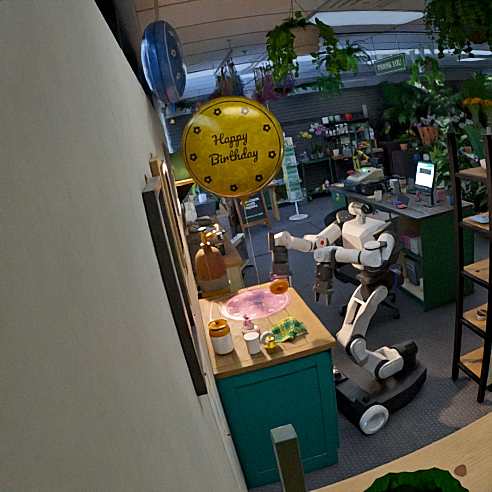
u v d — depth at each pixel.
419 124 8.418
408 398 2.482
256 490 2.094
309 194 9.209
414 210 3.637
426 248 3.484
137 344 0.301
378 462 2.091
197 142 1.622
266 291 2.673
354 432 2.404
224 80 4.278
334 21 3.271
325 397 2.019
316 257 2.056
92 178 0.274
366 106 9.397
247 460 2.045
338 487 0.625
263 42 3.935
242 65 5.318
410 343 2.635
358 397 2.439
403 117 8.778
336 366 3.181
